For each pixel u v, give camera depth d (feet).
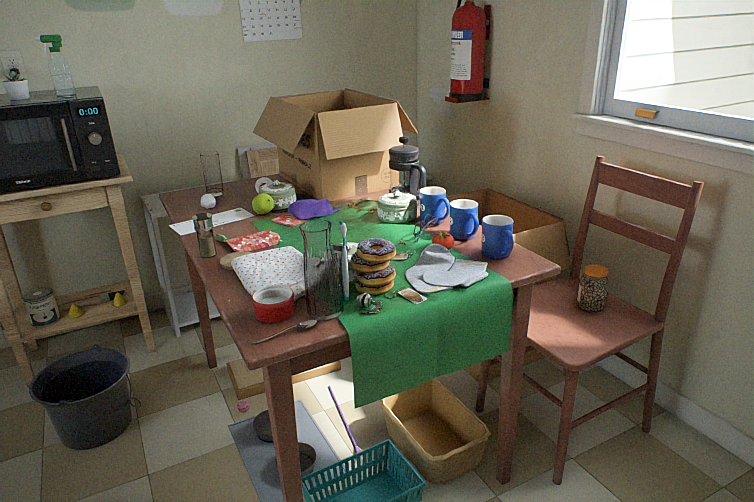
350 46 8.984
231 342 8.065
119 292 7.959
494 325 4.305
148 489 5.646
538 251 6.523
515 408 5.185
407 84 9.712
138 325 8.577
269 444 6.161
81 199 6.756
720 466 5.692
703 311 5.821
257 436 6.281
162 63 7.788
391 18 9.145
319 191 6.105
